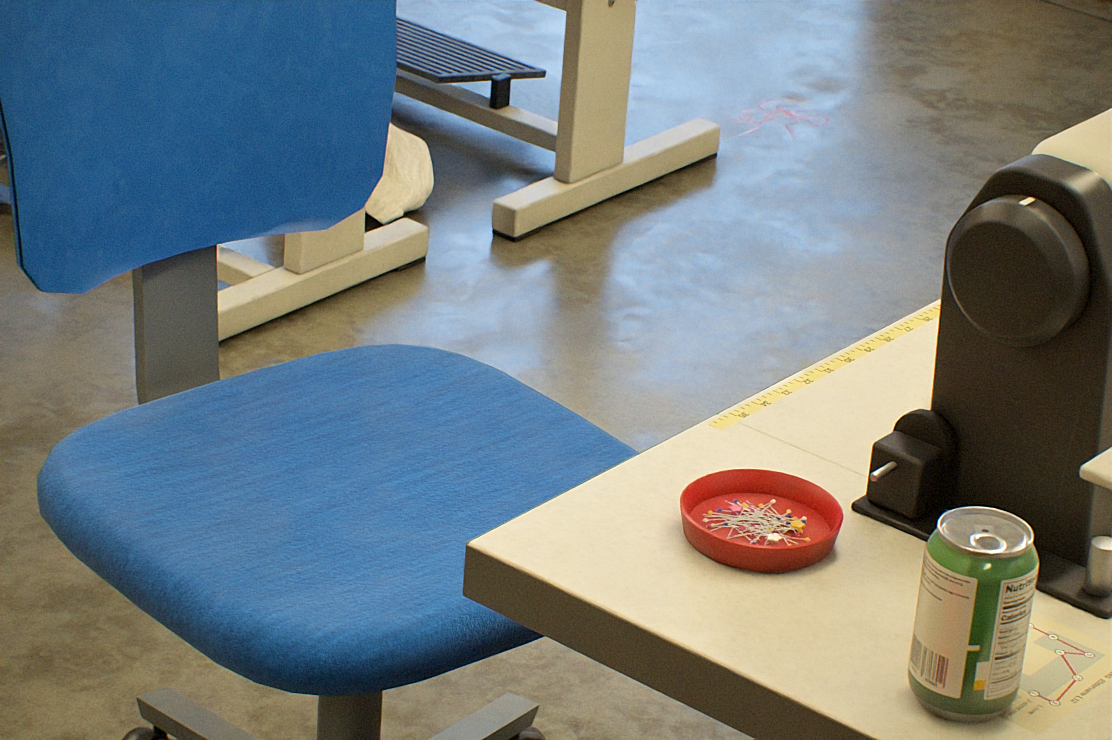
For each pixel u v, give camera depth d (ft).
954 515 6.100
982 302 6.555
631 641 6.395
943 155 15.430
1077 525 6.697
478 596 6.643
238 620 8.163
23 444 12.145
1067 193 6.458
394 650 8.149
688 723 10.715
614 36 14.239
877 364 7.517
